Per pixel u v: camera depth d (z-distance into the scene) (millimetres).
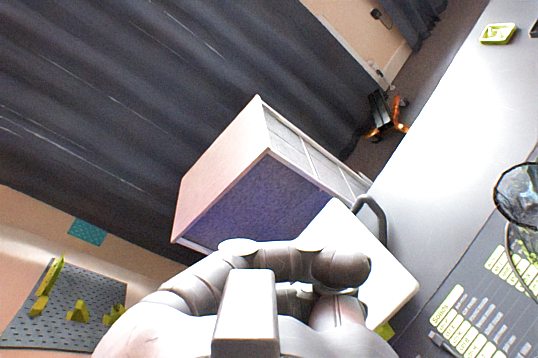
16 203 1253
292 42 1441
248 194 760
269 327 53
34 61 1033
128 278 1517
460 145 505
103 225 1335
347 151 1797
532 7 527
